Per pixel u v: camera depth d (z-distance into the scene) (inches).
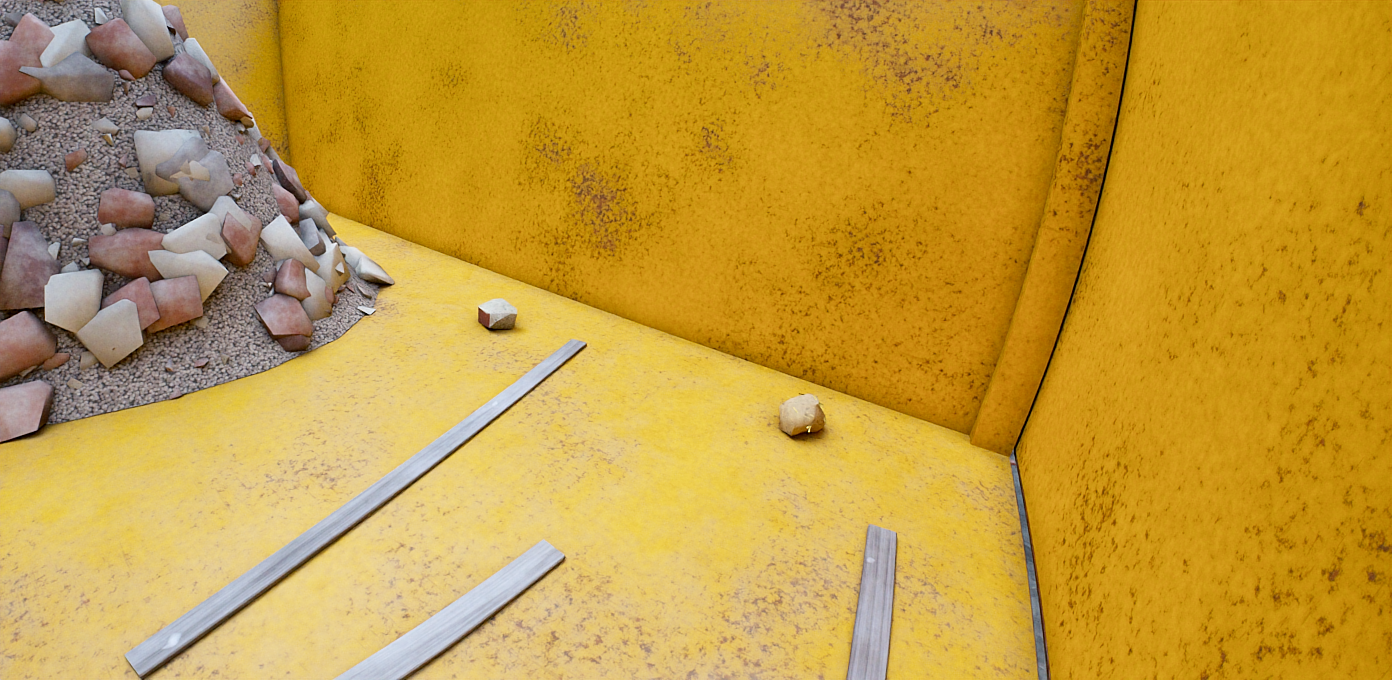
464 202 47.80
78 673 10.11
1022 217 24.54
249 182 29.90
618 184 38.70
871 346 29.77
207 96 27.46
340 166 59.25
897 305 28.77
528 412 26.34
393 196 53.74
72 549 13.70
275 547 16.08
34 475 16.13
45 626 10.96
